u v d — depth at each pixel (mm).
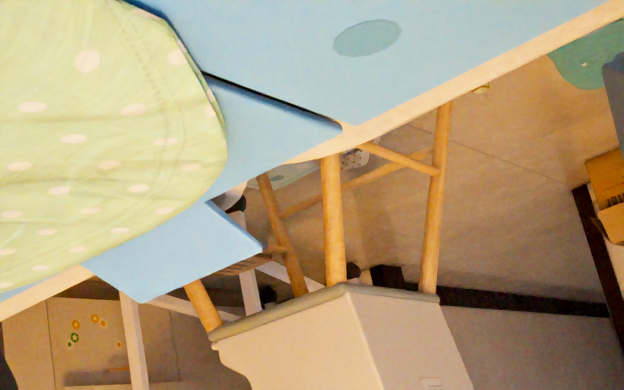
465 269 4179
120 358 2969
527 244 3951
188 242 330
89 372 2849
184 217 318
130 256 340
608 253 3133
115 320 3011
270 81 233
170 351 3158
